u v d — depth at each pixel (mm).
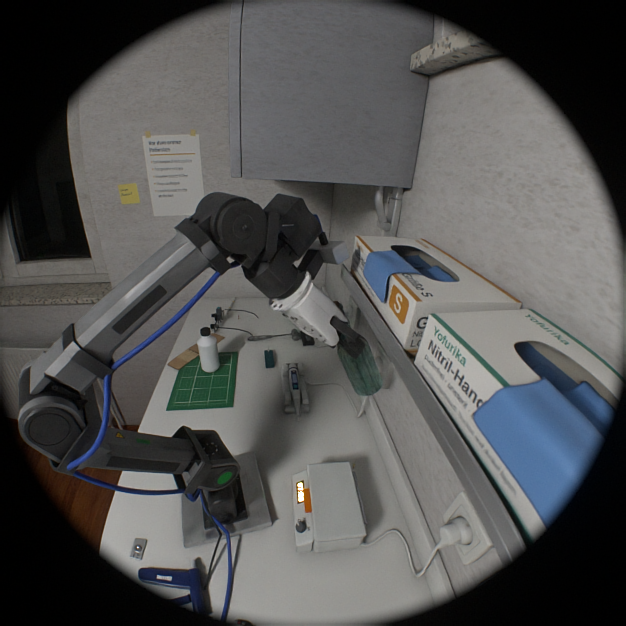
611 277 184
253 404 751
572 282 223
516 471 138
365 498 546
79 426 245
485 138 316
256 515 490
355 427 704
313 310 375
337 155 463
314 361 924
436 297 263
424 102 435
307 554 450
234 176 460
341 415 736
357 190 822
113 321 249
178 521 479
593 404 171
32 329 1219
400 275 308
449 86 370
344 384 838
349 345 439
